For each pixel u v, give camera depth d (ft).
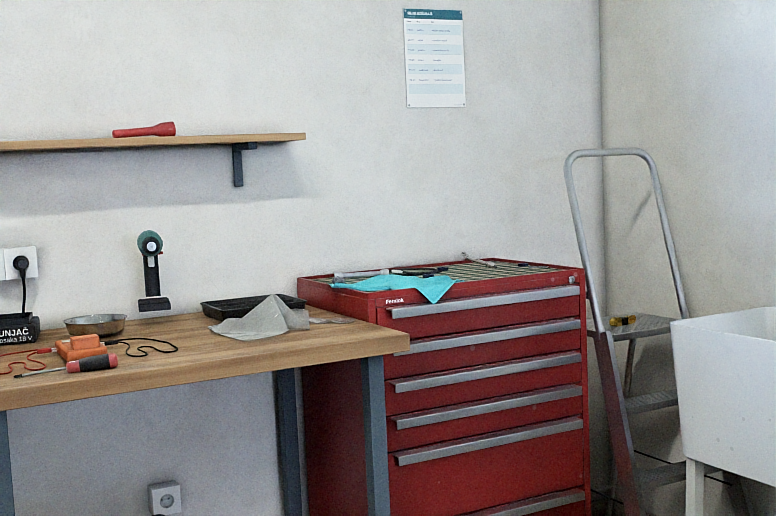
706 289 9.644
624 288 10.718
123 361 6.645
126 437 8.592
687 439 7.884
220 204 8.851
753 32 8.866
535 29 10.330
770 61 8.727
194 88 8.670
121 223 8.450
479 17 9.998
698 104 9.530
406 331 8.028
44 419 8.258
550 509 8.848
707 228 9.564
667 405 8.974
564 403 8.843
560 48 10.497
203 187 8.768
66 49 8.145
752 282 9.123
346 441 8.458
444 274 9.123
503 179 10.266
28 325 7.524
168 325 8.112
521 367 8.456
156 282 8.181
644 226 10.353
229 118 8.838
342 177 9.399
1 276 7.871
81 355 6.697
